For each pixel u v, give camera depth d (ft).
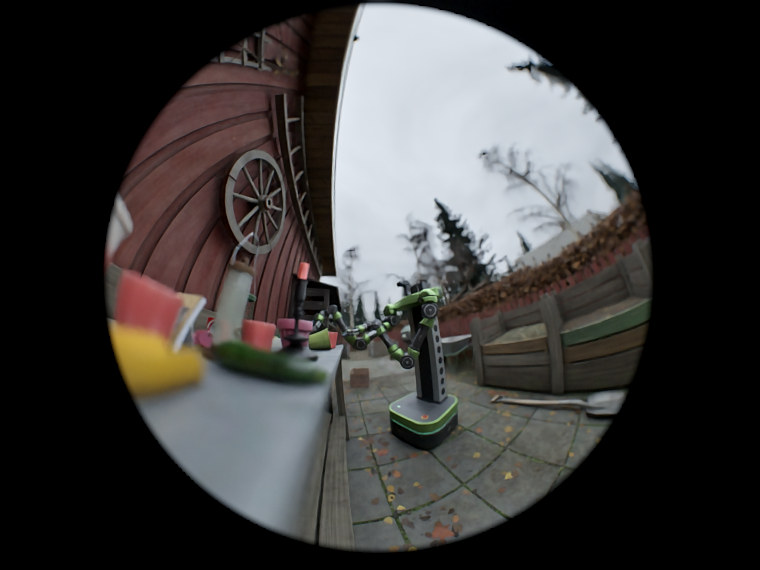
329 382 0.545
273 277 3.018
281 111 1.071
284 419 0.170
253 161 1.310
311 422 0.193
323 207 5.768
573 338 1.011
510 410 1.507
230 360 0.317
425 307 2.761
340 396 2.432
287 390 0.335
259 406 0.184
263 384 0.327
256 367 0.354
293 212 3.797
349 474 0.840
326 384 0.469
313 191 4.915
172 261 0.400
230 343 0.370
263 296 2.449
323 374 0.481
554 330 1.560
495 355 3.365
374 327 2.939
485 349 3.824
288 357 0.449
